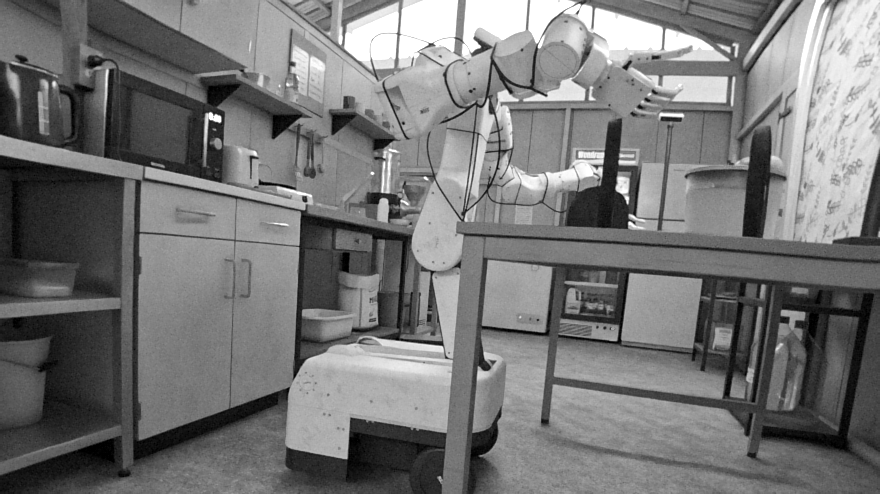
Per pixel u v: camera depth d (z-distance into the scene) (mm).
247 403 2102
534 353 4218
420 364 1520
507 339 4909
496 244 798
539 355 4139
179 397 1655
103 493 1361
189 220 1612
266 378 2086
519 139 5907
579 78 913
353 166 3853
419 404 1392
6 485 1340
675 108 5298
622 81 909
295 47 2997
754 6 4689
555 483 1681
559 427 2283
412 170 6309
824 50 1830
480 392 1394
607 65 903
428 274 4437
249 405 2115
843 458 2088
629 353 4615
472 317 821
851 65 1613
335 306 3828
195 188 1627
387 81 1054
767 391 2005
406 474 1661
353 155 3827
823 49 1839
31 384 1342
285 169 3071
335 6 3424
